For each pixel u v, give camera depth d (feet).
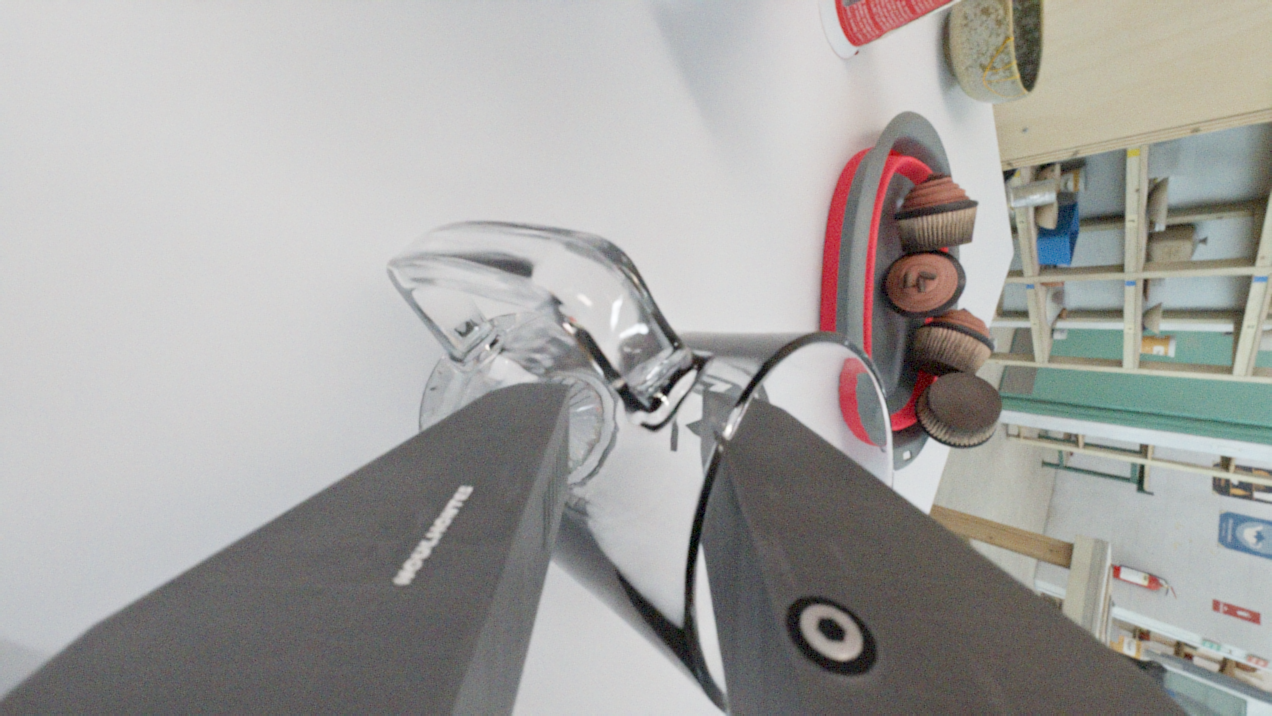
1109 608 7.145
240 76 0.457
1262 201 6.506
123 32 0.405
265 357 0.483
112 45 0.402
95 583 0.416
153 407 0.432
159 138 0.424
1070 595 6.988
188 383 0.447
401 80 0.549
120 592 0.426
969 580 0.169
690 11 0.848
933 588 0.164
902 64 1.464
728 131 0.939
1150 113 2.193
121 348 0.417
